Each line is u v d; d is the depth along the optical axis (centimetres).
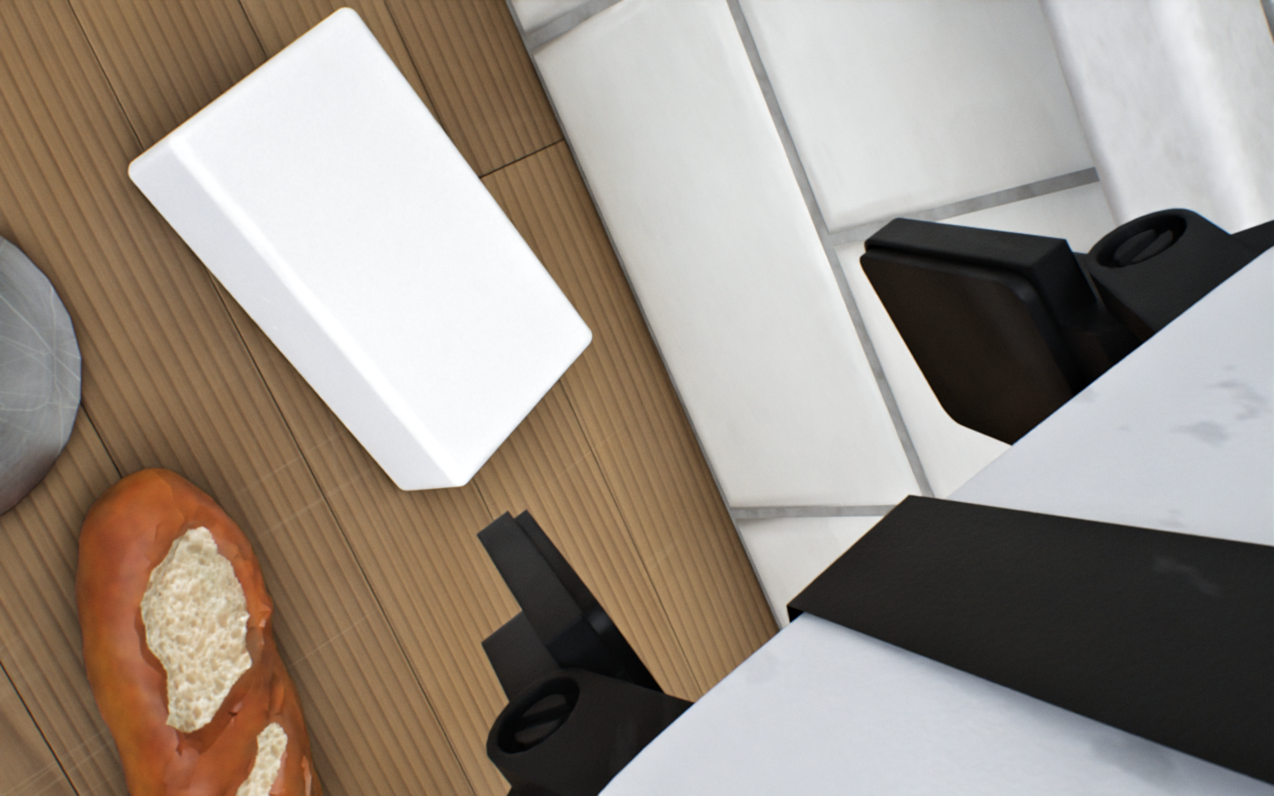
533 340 31.3
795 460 35.6
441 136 30.2
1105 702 6.5
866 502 34.6
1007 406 16.1
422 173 29.7
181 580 26.2
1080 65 21.9
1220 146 21.1
